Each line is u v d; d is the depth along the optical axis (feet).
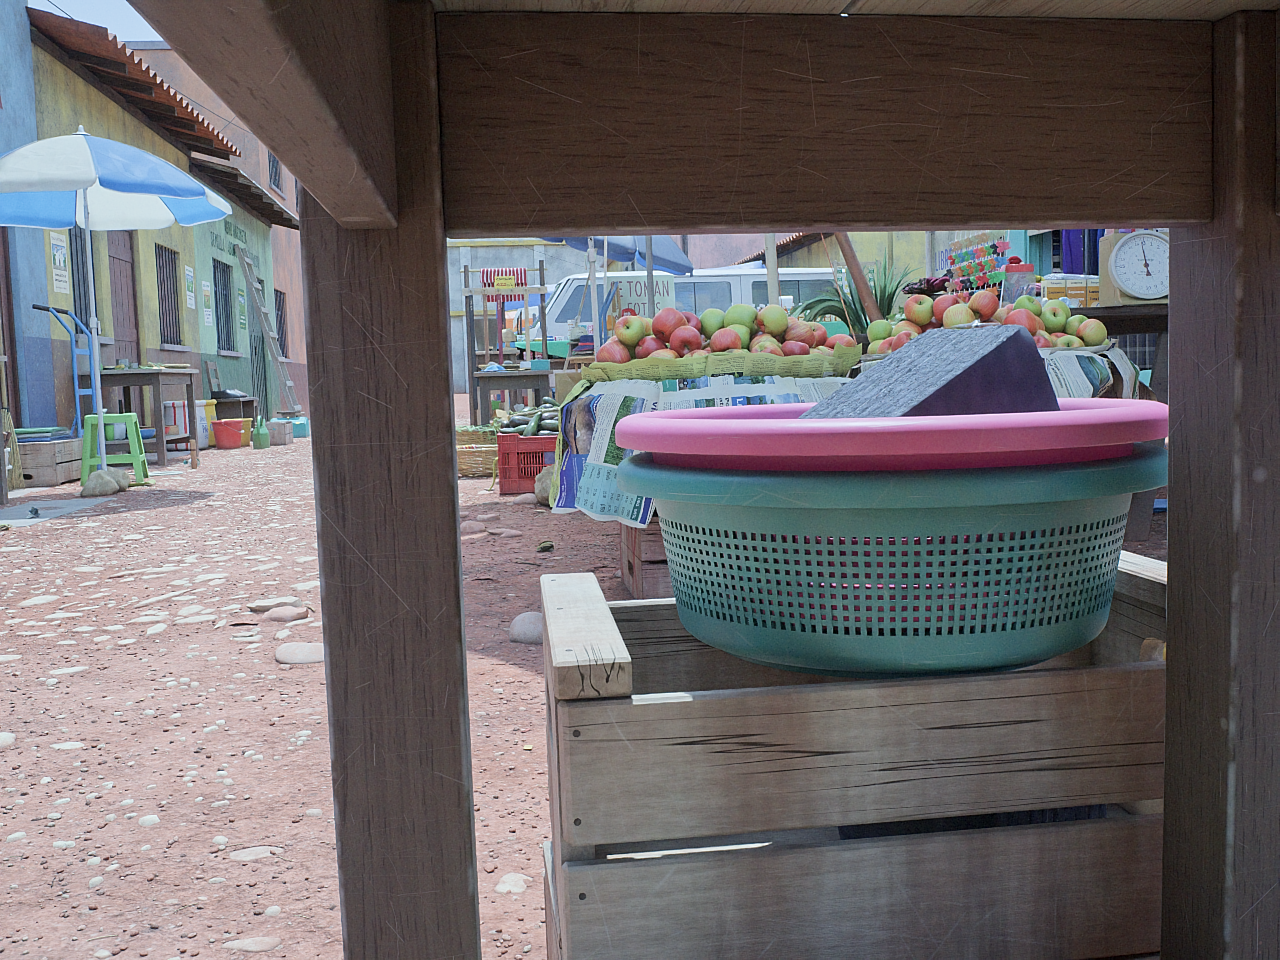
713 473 2.035
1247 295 1.665
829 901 2.021
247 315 49.796
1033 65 1.652
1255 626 1.712
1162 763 2.069
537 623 7.821
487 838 4.523
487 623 8.629
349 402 1.516
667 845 2.699
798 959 2.024
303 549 12.883
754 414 2.839
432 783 1.574
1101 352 9.457
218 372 43.039
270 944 3.671
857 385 2.537
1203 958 1.812
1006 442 1.865
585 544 12.506
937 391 2.299
